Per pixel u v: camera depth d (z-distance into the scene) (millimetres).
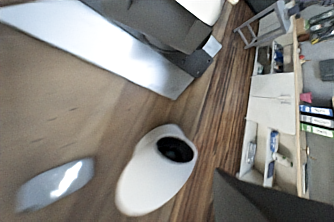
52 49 110
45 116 104
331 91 1211
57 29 109
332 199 925
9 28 96
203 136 1063
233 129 1393
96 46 127
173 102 190
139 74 153
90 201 117
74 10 118
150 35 91
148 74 161
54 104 108
